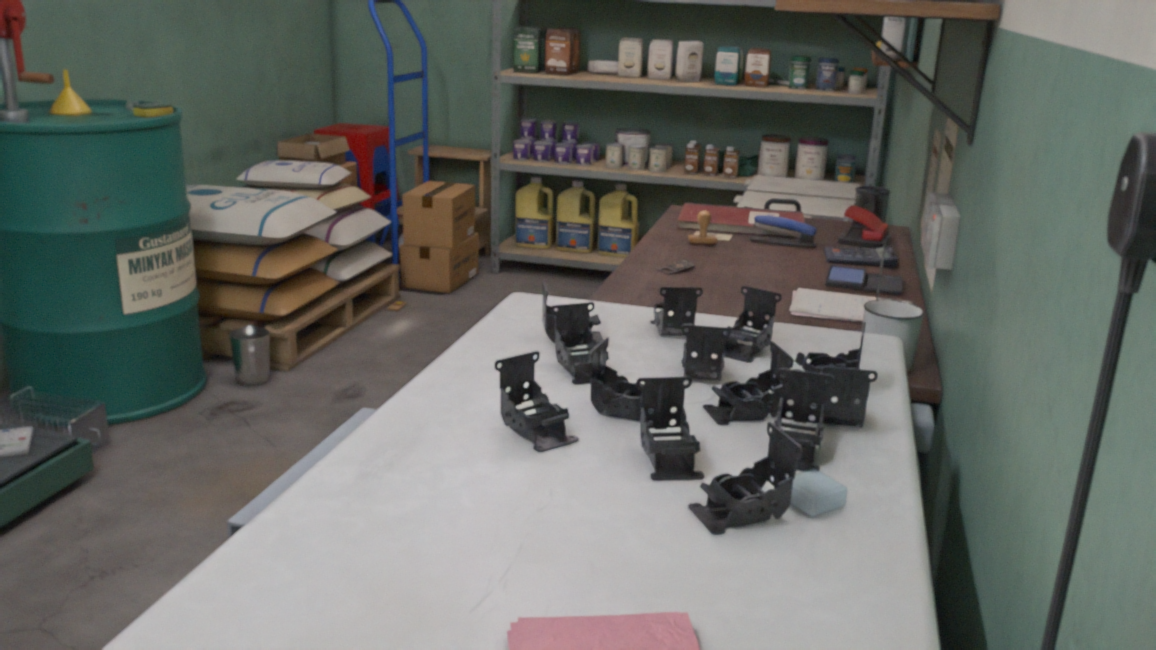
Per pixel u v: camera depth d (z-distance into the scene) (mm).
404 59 4772
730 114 4450
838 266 2031
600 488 911
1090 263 731
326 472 921
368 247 3985
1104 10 783
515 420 999
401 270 4265
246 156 4259
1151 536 539
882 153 4331
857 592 768
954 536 1199
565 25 4521
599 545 819
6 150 2653
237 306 3363
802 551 821
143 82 3583
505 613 727
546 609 733
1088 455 491
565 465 951
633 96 4539
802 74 3999
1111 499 615
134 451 2773
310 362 3448
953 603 1148
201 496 2551
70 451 2515
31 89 3095
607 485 917
